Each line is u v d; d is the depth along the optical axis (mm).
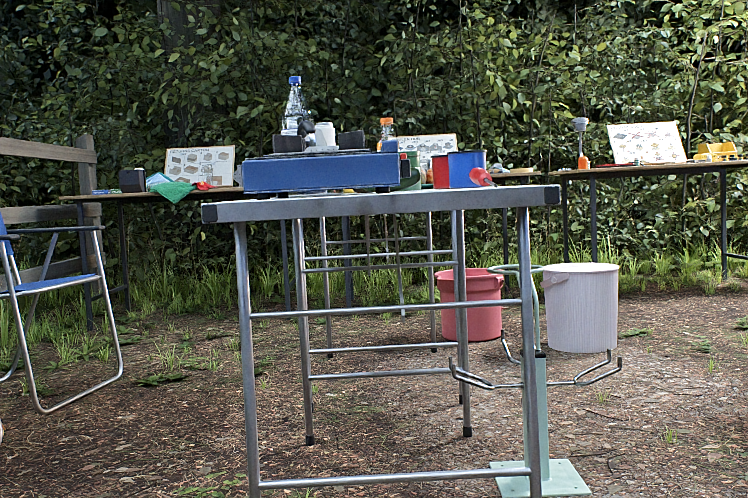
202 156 4507
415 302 4201
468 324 3141
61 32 8192
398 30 8227
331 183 1225
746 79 5378
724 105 6031
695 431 1931
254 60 5366
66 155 4296
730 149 4385
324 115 9137
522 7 7892
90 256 4574
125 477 1815
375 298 4484
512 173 3904
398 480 1244
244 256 1232
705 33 4814
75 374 2954
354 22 8455
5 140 3588
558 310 2891
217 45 5951
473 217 5314
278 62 5251
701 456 1756
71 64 8565
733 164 4114
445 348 3061
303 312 1238
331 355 2999
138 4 8523
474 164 1497
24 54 7989
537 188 1167
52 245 2843
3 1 8973
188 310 4309
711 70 5869
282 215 1169
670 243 5060
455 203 1168
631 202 4952
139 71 5205
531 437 1241
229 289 4835
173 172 4455
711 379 2405
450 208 1169
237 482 1683
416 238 2941
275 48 4785
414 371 1953
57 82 5856
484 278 3107
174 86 4935
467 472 1246
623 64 5239
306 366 1946
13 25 8975
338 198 1167
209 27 5900
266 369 2786
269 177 1223
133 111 5020
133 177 3956
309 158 1222
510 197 1168
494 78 5098
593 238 3972
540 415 1641
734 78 5229
